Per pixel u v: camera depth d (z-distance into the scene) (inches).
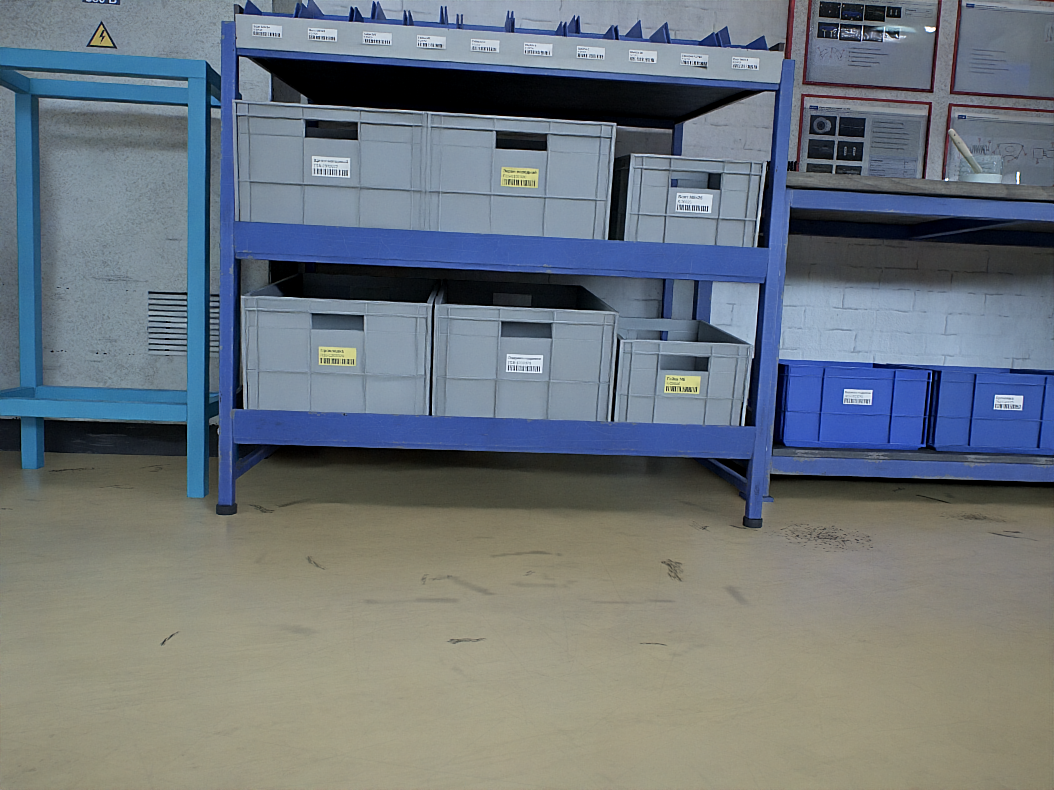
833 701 40.21
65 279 88.75
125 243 88.80
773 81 69.14
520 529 68.98
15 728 34.49
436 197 68.20
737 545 67.02
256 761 32.83
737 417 72.17
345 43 66.29
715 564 61.62
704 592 55.26
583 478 91.14
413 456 99.80
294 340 68.10
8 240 87.91
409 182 67.80
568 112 103.24
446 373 69.27
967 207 82.18
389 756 33.61
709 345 70.20
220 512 69.29
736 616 51.08
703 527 72.08
